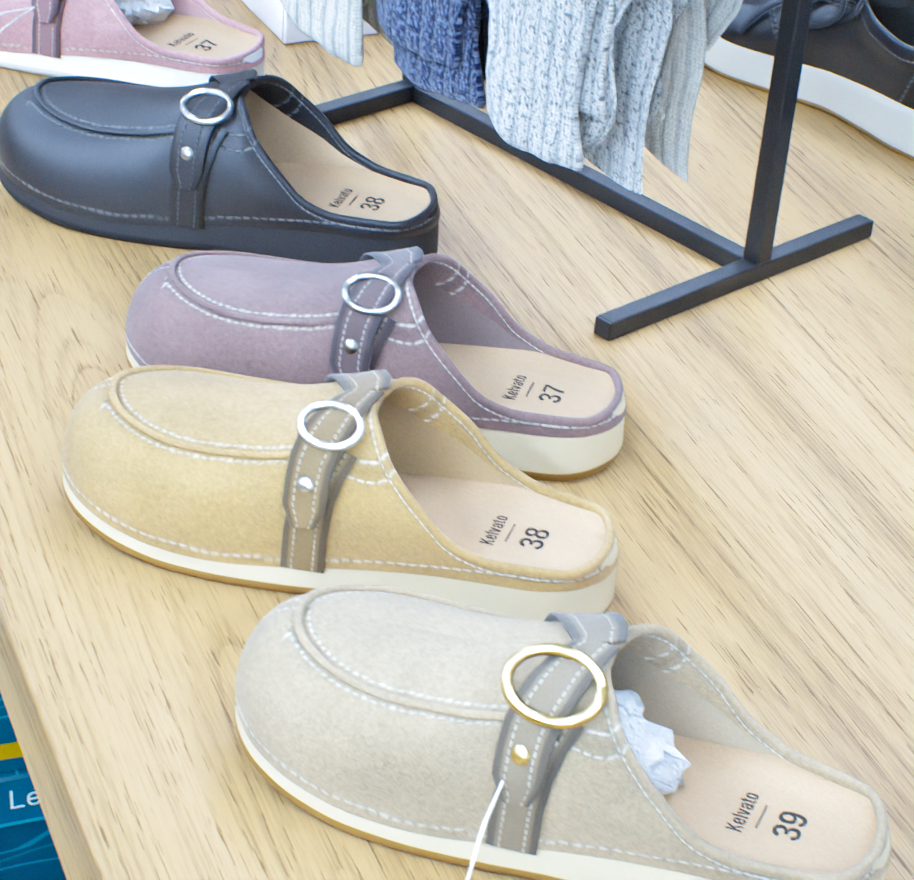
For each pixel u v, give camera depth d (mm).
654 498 1194
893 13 1620
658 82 1264
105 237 1385
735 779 966
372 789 950
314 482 1067
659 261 1409
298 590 1100
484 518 1114
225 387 1125
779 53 1323
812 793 961
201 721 1023
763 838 937
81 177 1371
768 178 1359
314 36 1413
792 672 1081
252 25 1666
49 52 1555
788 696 1066
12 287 1329
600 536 1106
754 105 1610
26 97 1402
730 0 1265
